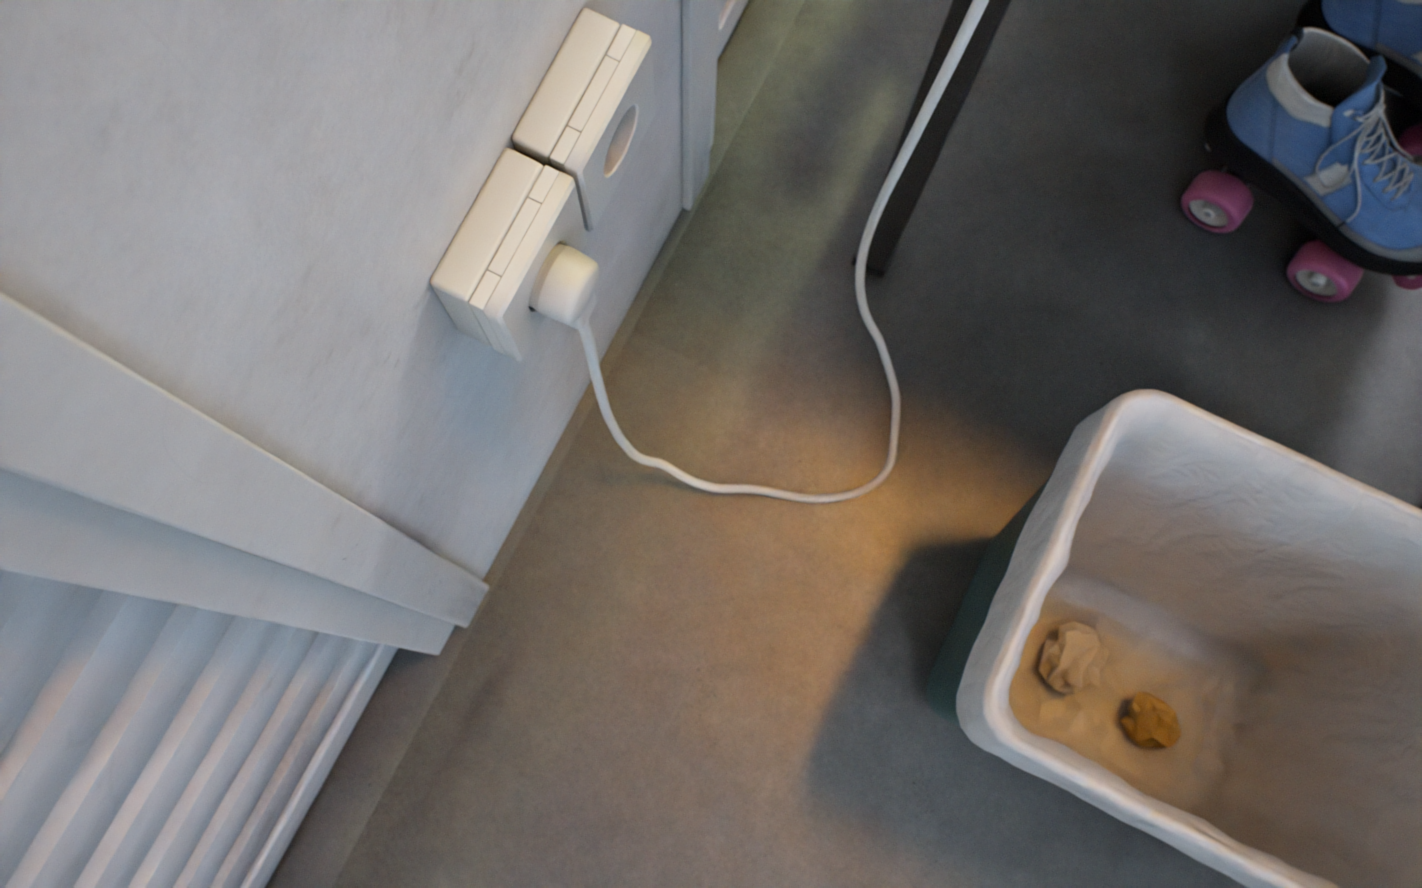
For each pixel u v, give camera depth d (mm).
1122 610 1055
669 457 1087
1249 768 994
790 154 1147
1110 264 1129
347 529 639
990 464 1089
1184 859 1024
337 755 1014
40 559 405
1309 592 872
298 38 401
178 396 433
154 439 415
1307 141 999
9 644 471
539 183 615
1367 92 941
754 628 1057
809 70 1164
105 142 336
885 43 1171
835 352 1109
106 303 369
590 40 631
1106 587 1056
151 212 369
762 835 1023
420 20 474
